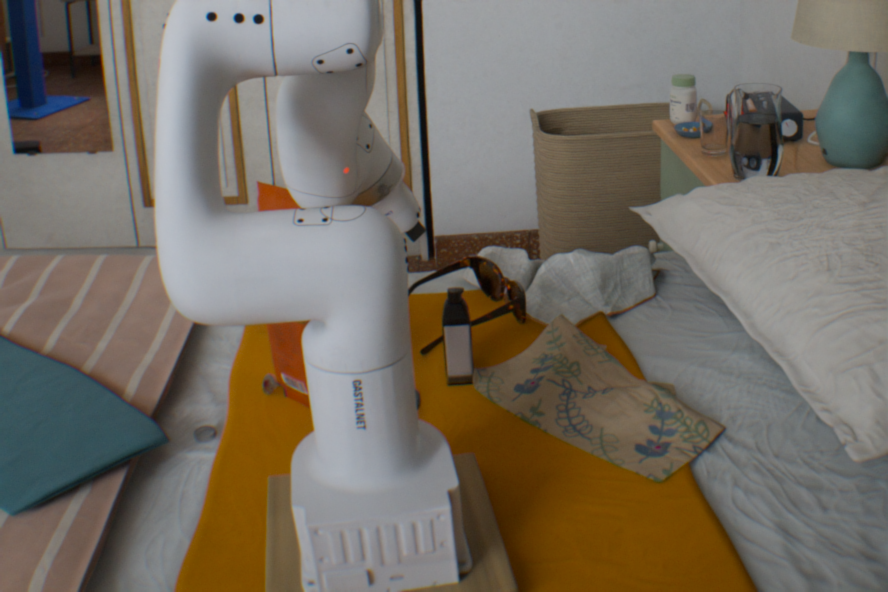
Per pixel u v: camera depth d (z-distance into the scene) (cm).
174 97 63.0
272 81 232.9
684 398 92.2
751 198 114.2
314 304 59.9
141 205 230.9
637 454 81.6
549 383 92.0
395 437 63.5
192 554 64.7
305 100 80.3
